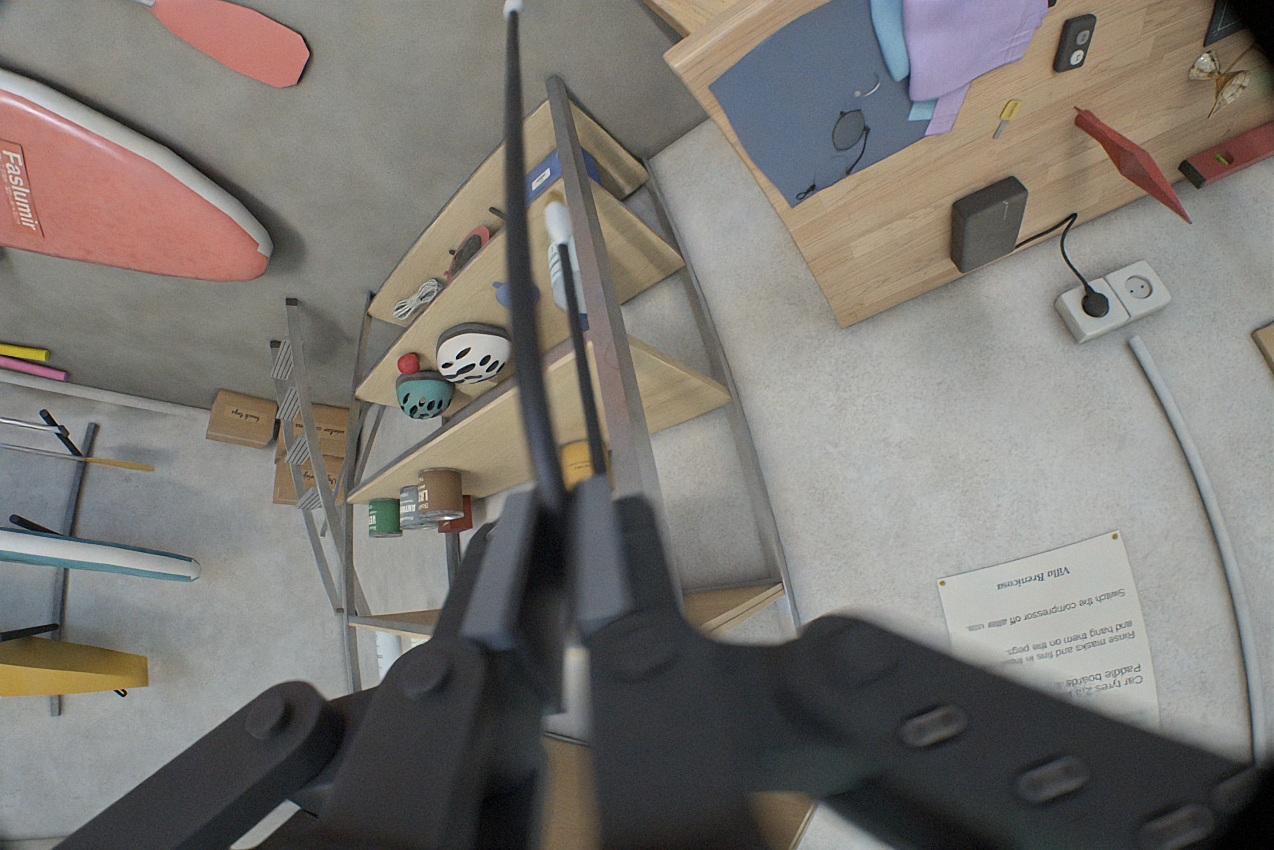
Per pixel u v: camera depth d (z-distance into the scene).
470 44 0.756
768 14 0.212
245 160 0.861
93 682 0.876
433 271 1.376
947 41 0.199
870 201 0.407
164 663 1.412
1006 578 0.459
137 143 0.611
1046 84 0.230
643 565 0.053
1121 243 0.389
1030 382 0.487
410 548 1.728
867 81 0.262
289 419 1.611
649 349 0.604
